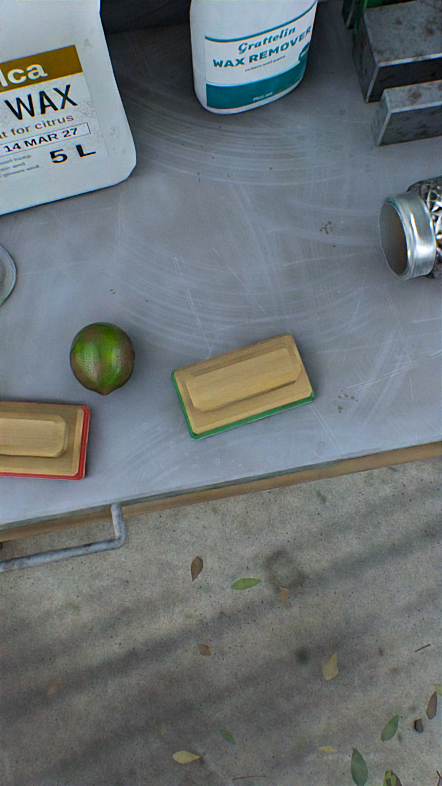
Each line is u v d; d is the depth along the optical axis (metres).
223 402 0.527
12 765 1.281
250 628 1.340
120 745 1.293
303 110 0.629
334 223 0.607
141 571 1.356
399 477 1.406
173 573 1.357
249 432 0.568
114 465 0.560
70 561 1.357
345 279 0.597
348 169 0.618
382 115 0.588
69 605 1.340
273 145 0.621
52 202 0.604
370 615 1.351
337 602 1.354
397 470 1.409
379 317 0.591
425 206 0.531
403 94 0.572
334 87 0.634
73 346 0.534
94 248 0.597
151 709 1.307
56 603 1.340
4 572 1.350
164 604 1.345
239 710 1.310
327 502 1.392
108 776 1.282
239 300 0.591
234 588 1.353
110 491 0.556
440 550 1.379
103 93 0.489
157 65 0.634
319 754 1.298
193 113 0.625
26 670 1.315
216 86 0.582
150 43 0.638
